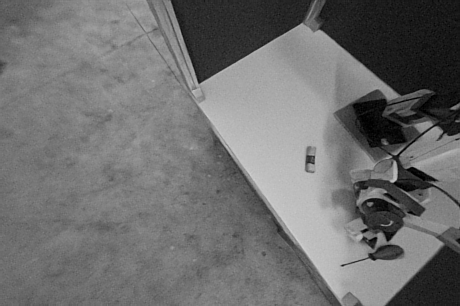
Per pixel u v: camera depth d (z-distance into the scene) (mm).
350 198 479
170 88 1443
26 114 1411
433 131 531
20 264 1071
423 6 420
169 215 1131
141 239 1092
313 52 643
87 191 1198
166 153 1265
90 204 1170
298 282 993
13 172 1259
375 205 325
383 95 566
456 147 249
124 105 1406
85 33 1677
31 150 1309
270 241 1064
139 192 1184
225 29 478
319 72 614
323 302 961
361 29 558
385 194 351
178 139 1296
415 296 382
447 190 477
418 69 495
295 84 602
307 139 537
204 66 554
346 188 488
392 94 576
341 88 590
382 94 567
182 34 411
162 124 1340
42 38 1676
